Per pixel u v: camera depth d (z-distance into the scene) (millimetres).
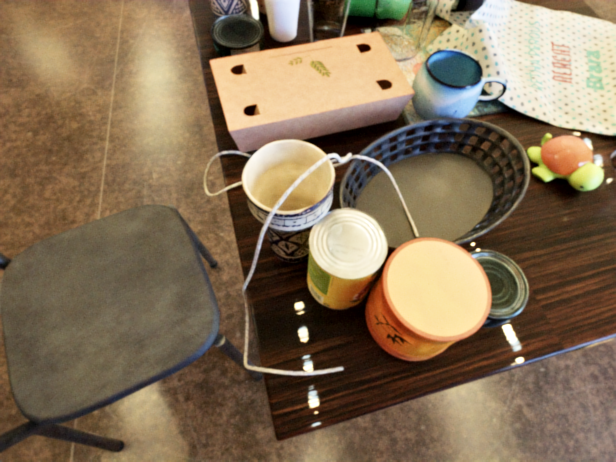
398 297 343
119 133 1519
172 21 1860
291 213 340
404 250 366
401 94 529
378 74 546
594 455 1054
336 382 404
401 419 1077
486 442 1058
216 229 1335
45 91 1609
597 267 480
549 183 539
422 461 1030
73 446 1014
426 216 503
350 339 426
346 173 472
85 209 1351
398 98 532
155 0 1933
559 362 1169
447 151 554
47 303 740
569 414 1101
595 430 1084
